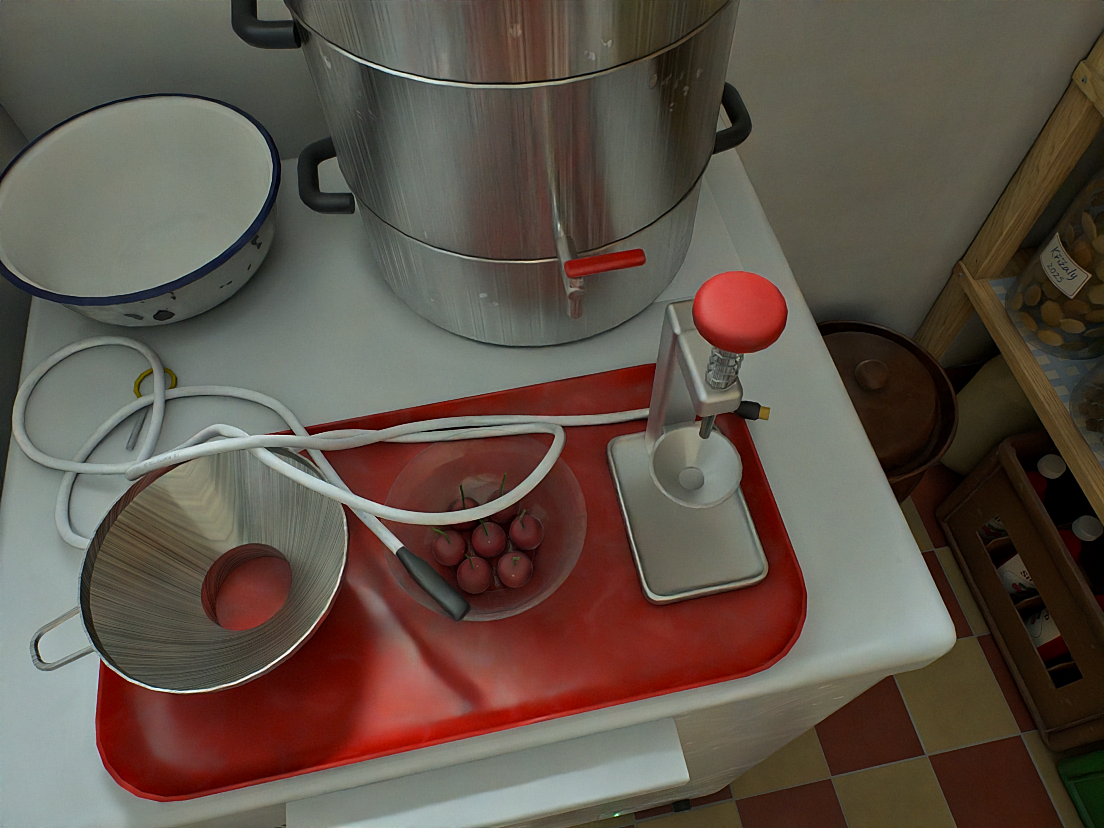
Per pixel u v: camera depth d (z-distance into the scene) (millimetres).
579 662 461
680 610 475
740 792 1199
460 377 565
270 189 553
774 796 1196
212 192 641
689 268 609
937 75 879
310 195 544
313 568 452
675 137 453
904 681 1274
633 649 464
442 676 459
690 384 384
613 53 376
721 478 453
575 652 464
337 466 527
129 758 437
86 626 408
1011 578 1250
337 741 442
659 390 449
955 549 1356
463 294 531
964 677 1275
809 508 510
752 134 897
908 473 1097
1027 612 1296
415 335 584
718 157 668
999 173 1040
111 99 711
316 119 769
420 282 544
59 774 441
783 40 800
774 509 493
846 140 934
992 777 1202
